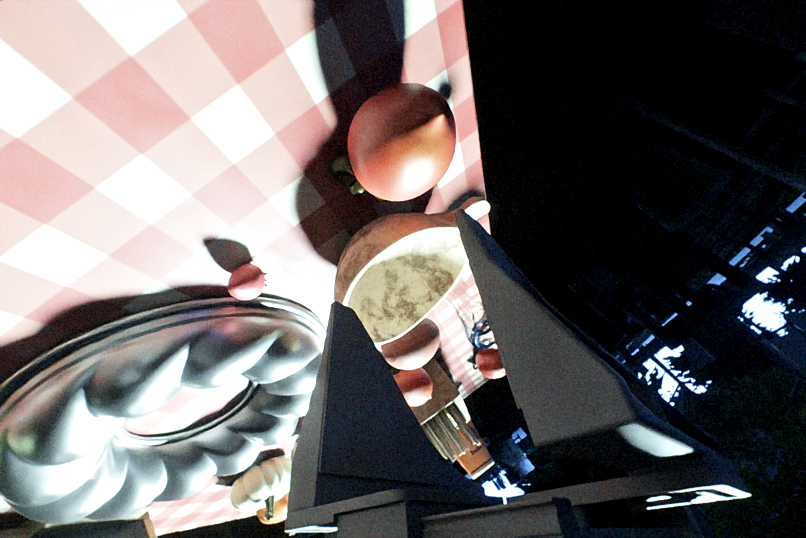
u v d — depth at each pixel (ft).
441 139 0.545
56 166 0.494
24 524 1.002
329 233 0.863
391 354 1.239
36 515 0.807
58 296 0.620
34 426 0.655
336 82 0.620
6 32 0.391
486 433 7.660
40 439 0.658
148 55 0.466
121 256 0.630
